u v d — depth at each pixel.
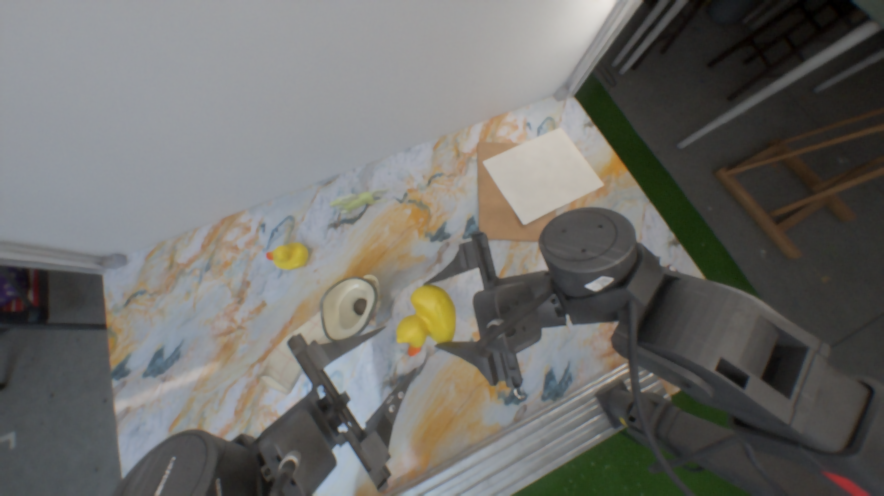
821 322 1.351
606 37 0.601
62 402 1.176
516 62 0.587
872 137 1.705
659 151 1.635
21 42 0.251
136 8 0.266
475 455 0.495
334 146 0.589
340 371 0.559
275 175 0.593
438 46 0.465
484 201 0.671
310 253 0.632
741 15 1.912
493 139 0.735
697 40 1.924
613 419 0.512
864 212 1.542
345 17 0.360
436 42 0.456
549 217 0.665
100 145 0.372
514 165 0.707
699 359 0.151
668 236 0.662
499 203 0.670
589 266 0.165
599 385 0.535
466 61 0.524
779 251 1.460
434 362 0.568
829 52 1.005
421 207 0.672
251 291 0.603
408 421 0.535
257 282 0.609
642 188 1.553
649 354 0.174
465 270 0.299
